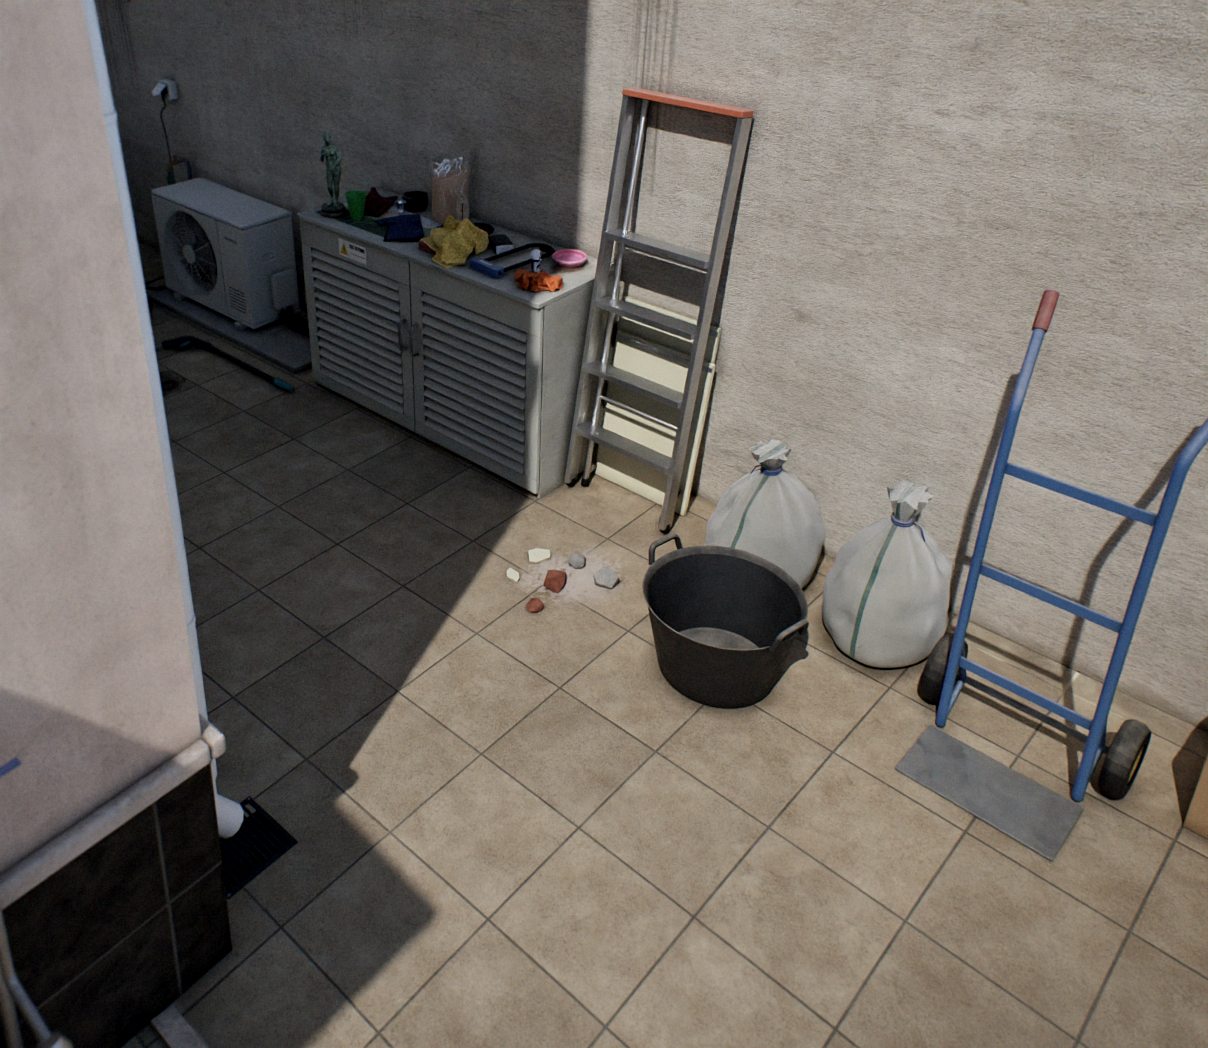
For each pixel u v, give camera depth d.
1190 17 2.630
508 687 3.247
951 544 3.468
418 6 4.240
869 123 3.184
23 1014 1.960
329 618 3.515
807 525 3.494
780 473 3.497
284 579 3.687
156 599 2.076
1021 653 3.399
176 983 2.467
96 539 1.935
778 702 3.204
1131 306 2.901
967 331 3.198
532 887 2.690
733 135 3.489
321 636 3.444
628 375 3.880
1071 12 2.774
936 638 3.294
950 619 3.522
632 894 2.677
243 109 5.257
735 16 3.354
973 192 3.057
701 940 2.583
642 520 3.965
